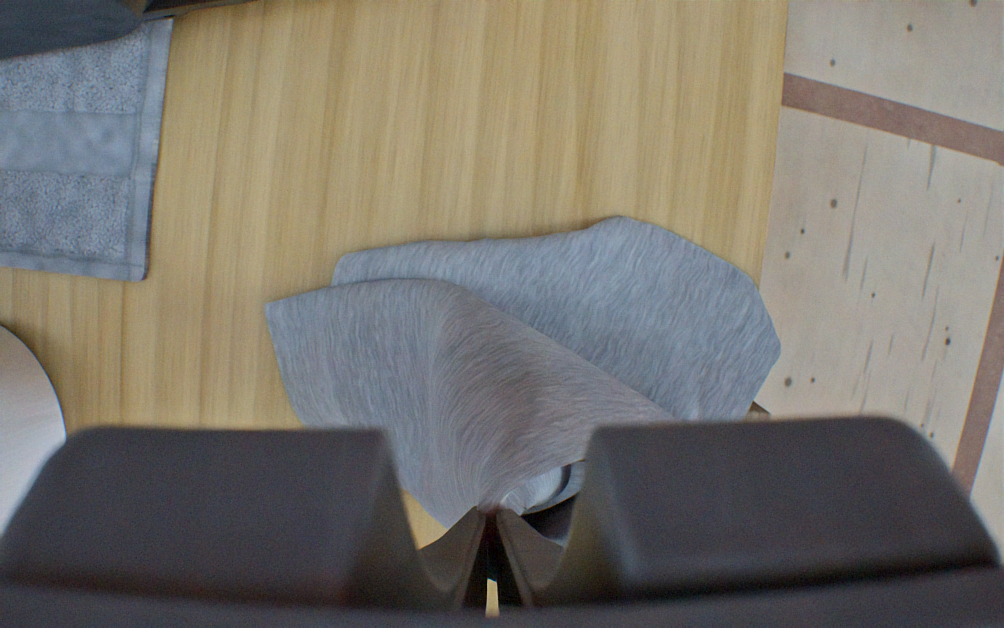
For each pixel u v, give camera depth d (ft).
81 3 0.644
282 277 0.830
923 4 2.905
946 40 2.917
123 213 0.822
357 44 0.794
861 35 2.946
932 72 2.939
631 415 0.605
